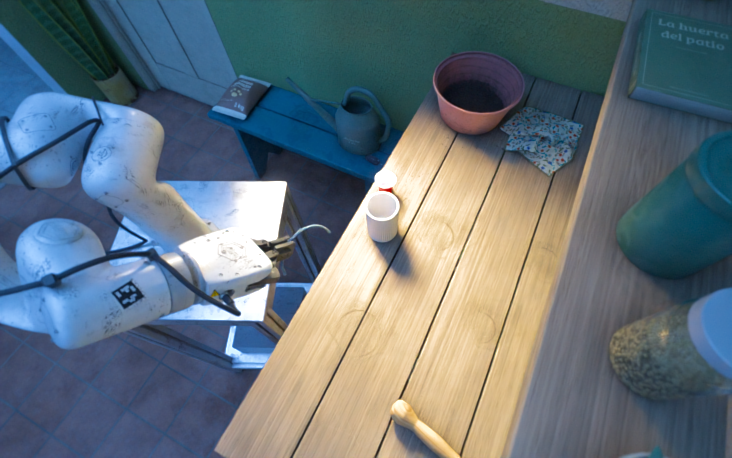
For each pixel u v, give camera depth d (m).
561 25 0.975
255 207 0.892
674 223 0.338
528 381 0.351
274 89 1.700
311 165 2.043
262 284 0.537
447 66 0.996
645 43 0.544
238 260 0.509
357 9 1.208
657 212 0.354
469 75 1.043
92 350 1.593
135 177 0.584
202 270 0.473
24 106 0.564
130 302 0.402
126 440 1.431
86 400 1.500
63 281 0.377
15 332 1.634
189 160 2.072
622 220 0.414
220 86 2.045
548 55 1.054
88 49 1.997
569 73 1.068
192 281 0.455
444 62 0.990
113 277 0.402
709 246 0.329
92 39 1.982
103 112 0.605
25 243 0.391
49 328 0.378
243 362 1.417
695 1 0.624
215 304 0.453
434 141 0.995
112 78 2.123
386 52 1.295
